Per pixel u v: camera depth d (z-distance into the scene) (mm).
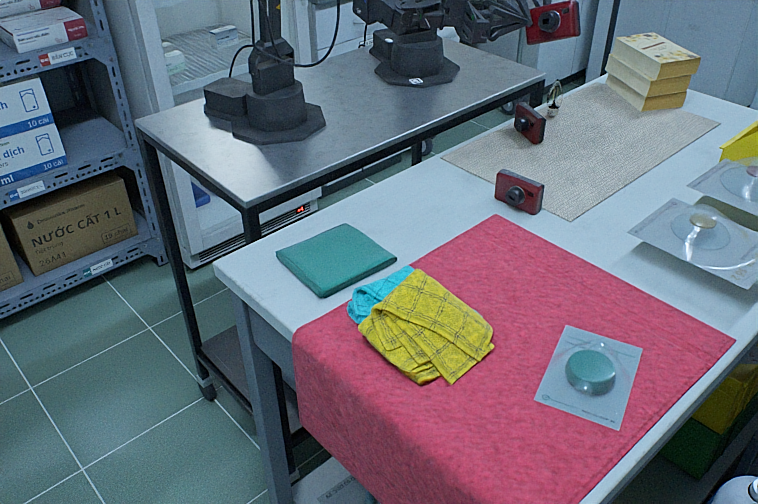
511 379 916
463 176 1361
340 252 1140
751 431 1670
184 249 2504
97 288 2498
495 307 1035
